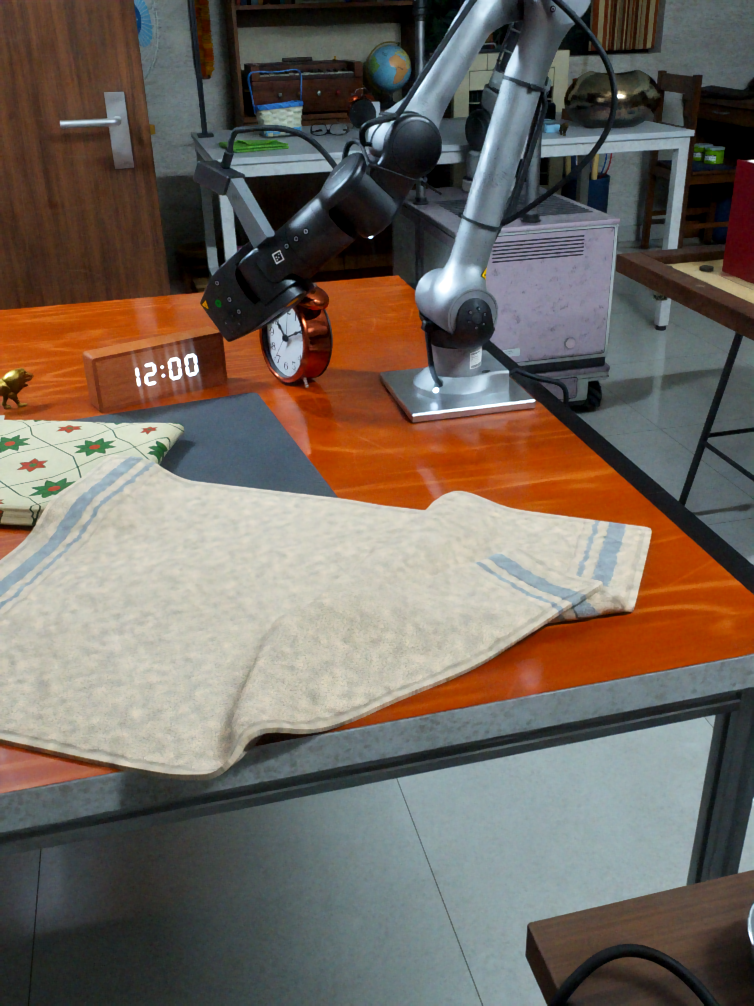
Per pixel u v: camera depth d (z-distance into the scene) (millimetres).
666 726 1794
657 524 903
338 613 730
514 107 1064
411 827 1589
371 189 1039
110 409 1196
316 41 4541
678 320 4044
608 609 763
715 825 824
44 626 771
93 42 2002
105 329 1506
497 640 728
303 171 3291
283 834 1583
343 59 4605
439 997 1316
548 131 3594
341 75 4282
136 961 1378
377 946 1390
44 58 1996
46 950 1398
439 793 1656
